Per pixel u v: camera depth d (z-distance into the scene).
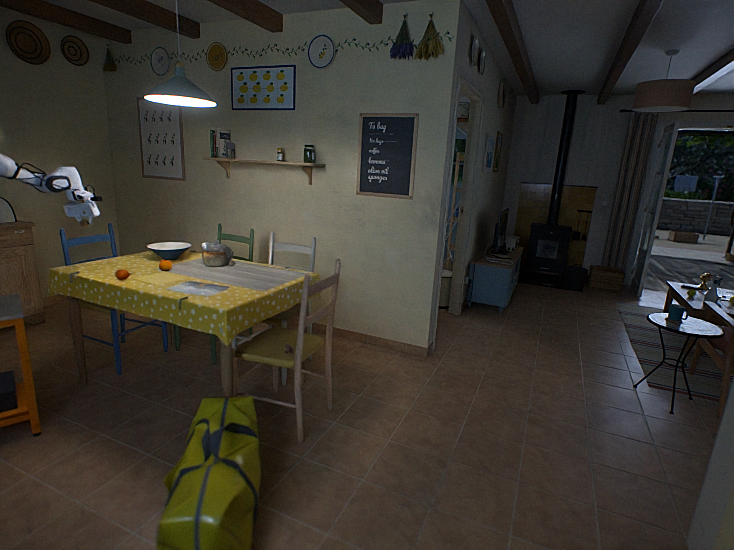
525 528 1.747
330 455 2.118
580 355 3.482
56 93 3.734
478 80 3.521
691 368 3.216
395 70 2.932
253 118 3.484
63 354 3.002
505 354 3.415
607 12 2.800
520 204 6.231
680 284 4.226
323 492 1.878
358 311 3.449
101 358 2.975
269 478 1.942
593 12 2.813
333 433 2.292
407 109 2.953
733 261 8.152
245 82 3.435
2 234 3.166
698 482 2.074
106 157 4.225
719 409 2.639
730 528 1.306
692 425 2.560
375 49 2.959
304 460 2.072
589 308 4.746
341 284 3.463
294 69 3.228
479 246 4.886
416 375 2.986
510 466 2.112
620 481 2.050
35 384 2.603
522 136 6.047
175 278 2.353
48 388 2.568
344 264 3.413
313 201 3.412
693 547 1.647
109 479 1.883
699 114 5.192
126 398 2.510
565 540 1.700
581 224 5.957
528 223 6.239
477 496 1.905
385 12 2.881
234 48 3.422
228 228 3.831
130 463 1.987
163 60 3.730
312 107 3.247
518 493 1.937
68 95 3.825
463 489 1.942
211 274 2.485
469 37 3.035
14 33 3.385
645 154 5.447
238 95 3.487
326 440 2.231
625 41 3.073
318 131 3.267
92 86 4.002
